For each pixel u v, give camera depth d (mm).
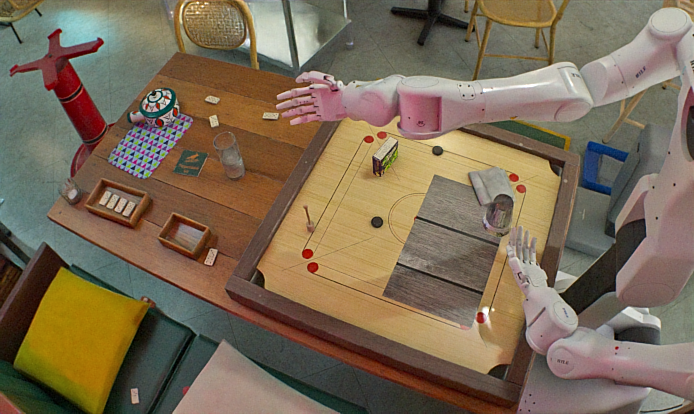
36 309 1595
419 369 1107
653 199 902
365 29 2975
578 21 2999
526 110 893
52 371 1363
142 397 1442
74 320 1438
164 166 1529
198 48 2979
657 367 769
